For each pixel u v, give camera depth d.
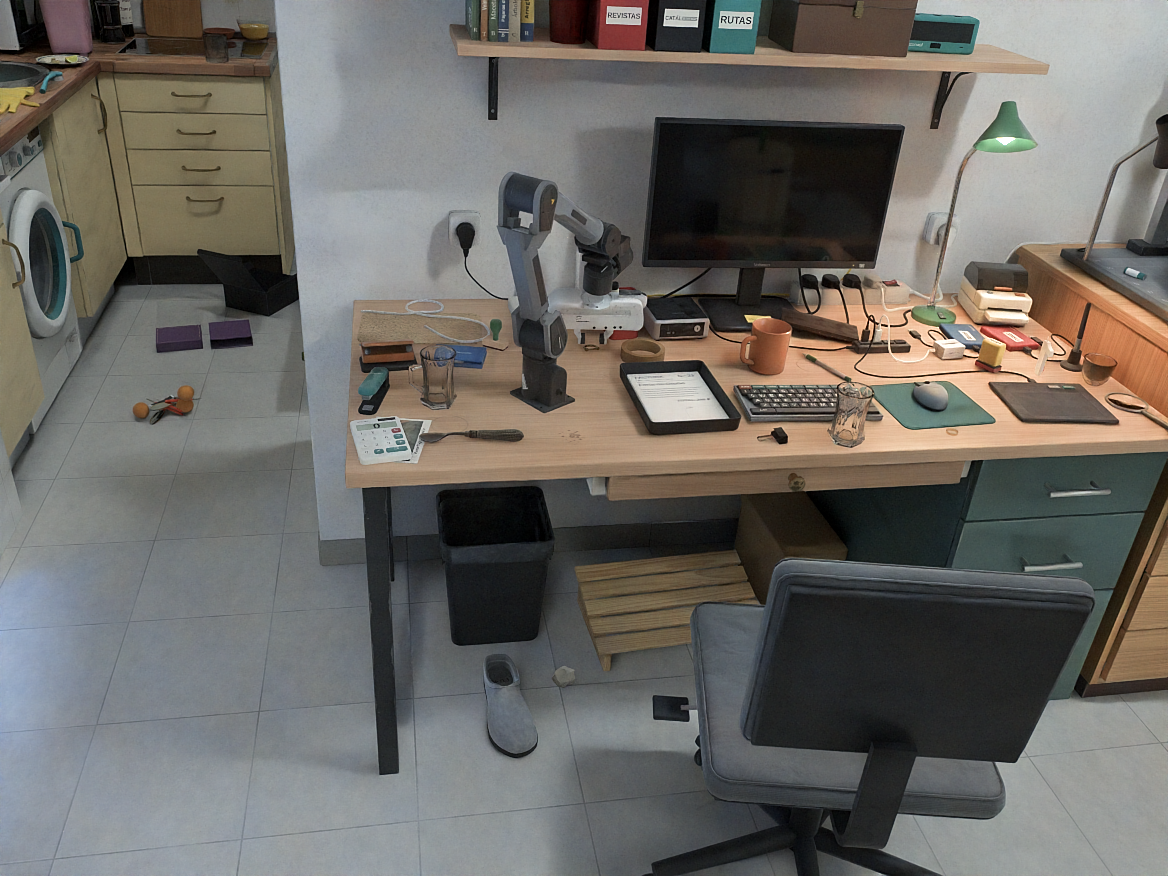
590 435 1.812
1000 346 2.113
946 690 1.344
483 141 2.166
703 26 1.893
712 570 2.549
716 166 2.121
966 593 1.259
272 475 2.994
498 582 2.309
